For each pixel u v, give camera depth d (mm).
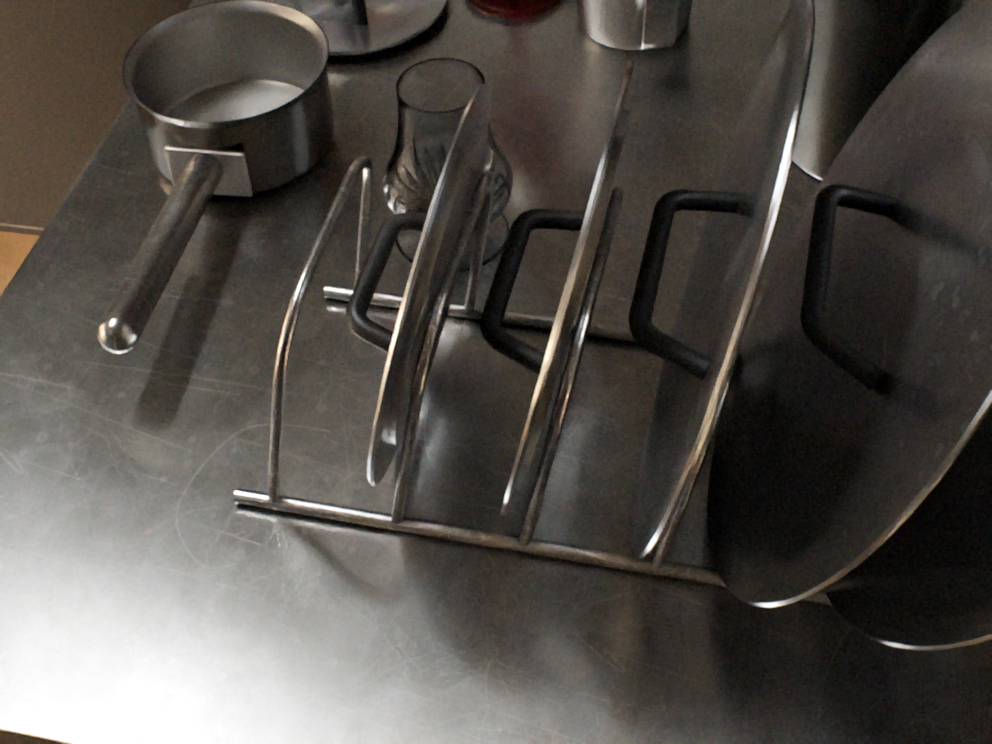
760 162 647
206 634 686
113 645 683
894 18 784
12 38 1824
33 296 846
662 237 660
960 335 540
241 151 862
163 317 831
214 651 679
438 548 714
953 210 602
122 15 1762
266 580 705
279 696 662
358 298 682
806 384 677
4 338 824
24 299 845
